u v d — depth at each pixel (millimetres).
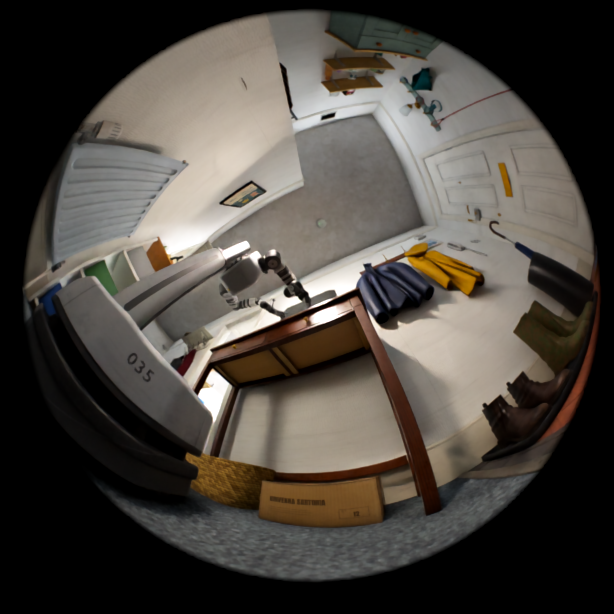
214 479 204
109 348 90
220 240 2278
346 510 114
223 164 602
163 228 778
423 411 409
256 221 2183
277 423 634
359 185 1961
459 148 683
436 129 735
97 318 87
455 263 874
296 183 1647
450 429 288
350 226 2234
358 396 611
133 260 585
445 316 702
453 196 1202
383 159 1746
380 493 147
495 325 450
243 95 214
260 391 874
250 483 231
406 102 721
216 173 646
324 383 756
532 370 165
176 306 2798
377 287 1060
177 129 207
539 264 252
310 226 2237
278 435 570
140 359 132
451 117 464
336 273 2003
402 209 2084
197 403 204
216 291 2660
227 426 686
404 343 727
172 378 168
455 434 255
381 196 2017
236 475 231
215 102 190
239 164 693
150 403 113
